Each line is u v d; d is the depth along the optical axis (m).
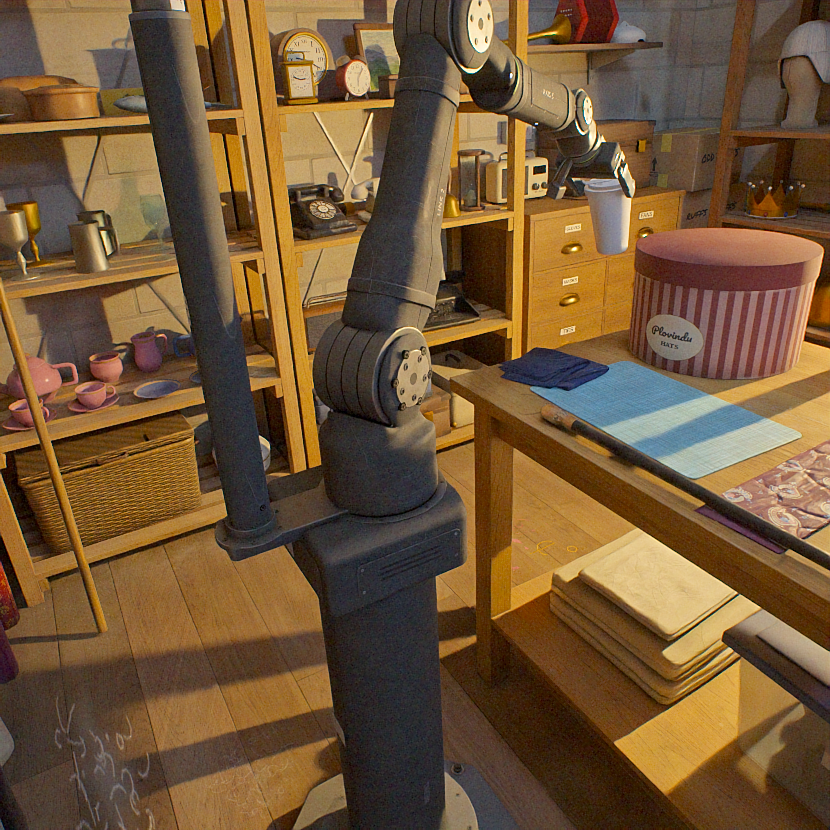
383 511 0.844
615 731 1.281
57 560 2.045
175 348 2.249
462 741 1.530
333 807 1.256
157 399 2.049
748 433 1.100
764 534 0.851
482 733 1.546
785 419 1.142
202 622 1.917
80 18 1.943
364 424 0.817
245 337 2.473
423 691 0.984
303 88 1.941
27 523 2.233
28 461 1.995
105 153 2.091
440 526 0.845
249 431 0.765
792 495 0.931
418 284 0.808
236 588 2.041
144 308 2.308
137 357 2.225
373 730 0.986
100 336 2.270
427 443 0.845
